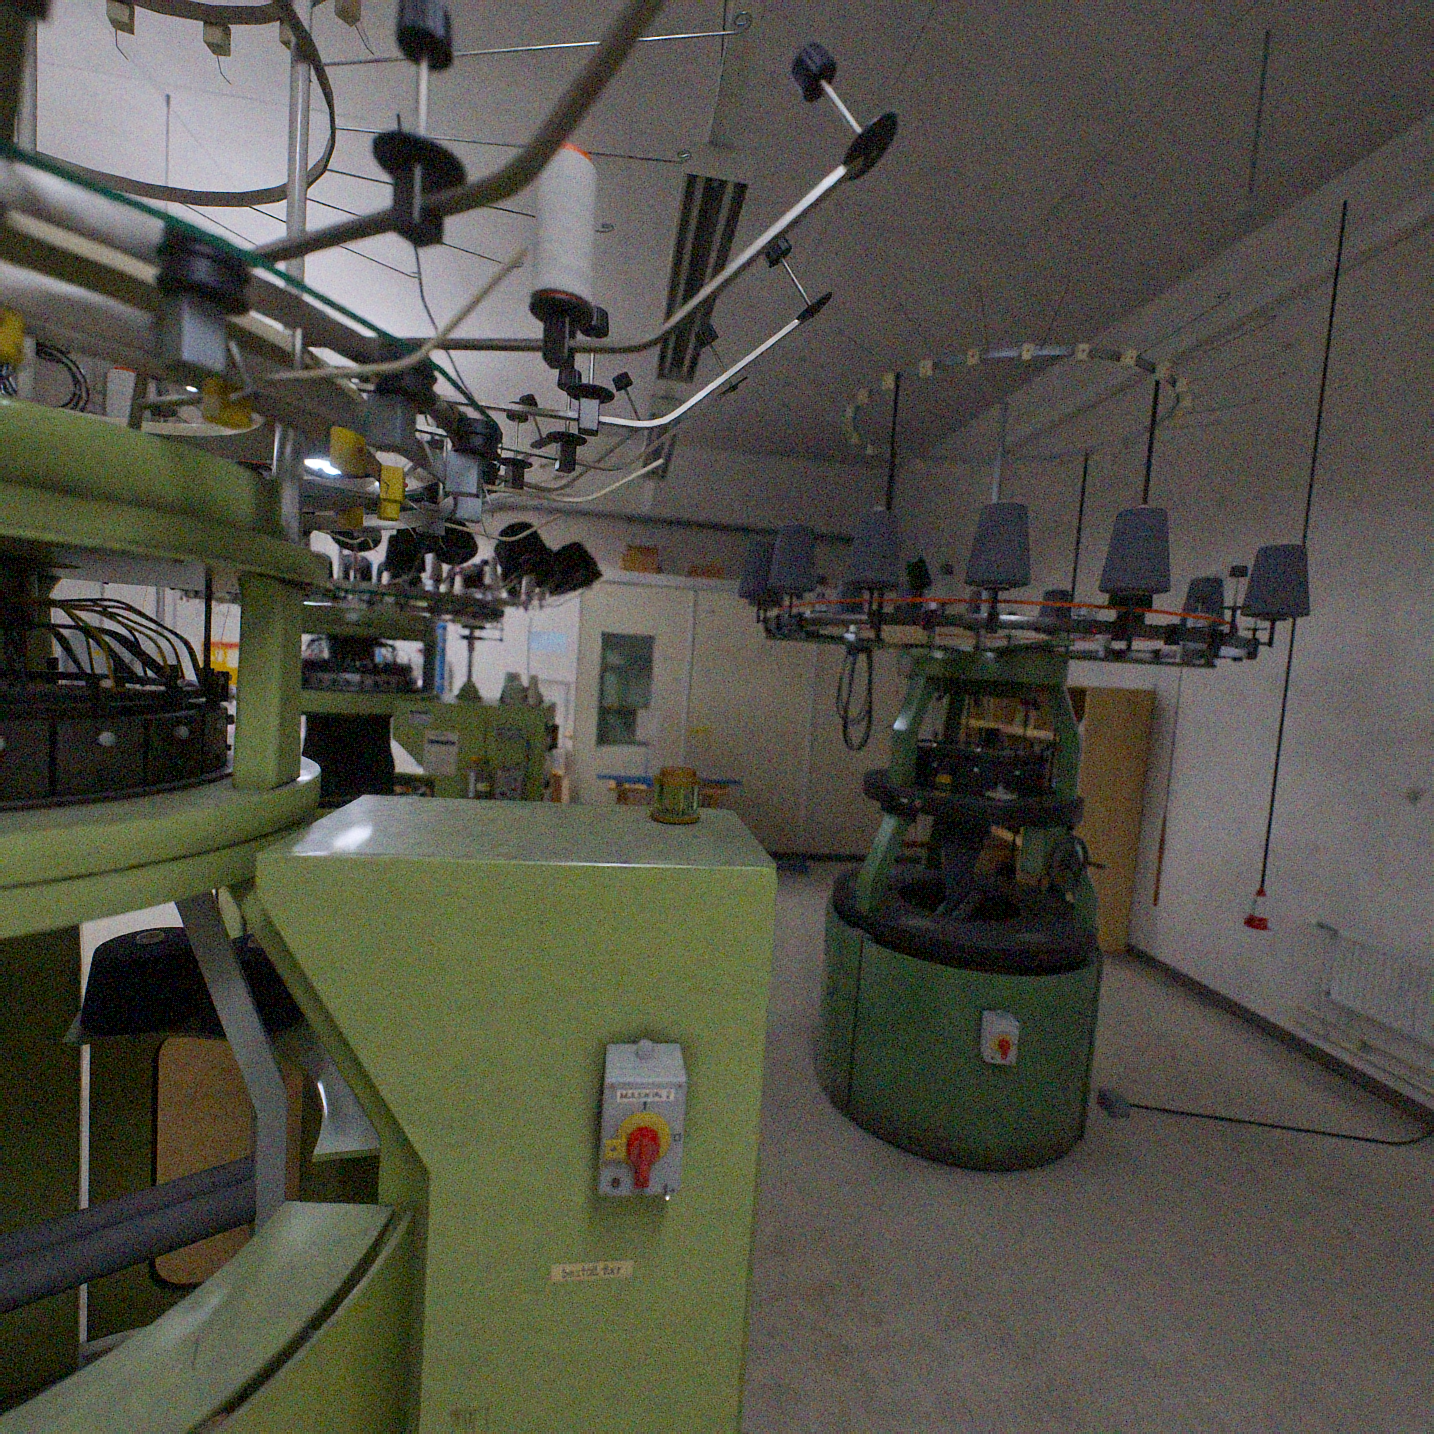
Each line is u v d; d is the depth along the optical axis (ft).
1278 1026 12.339
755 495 30.422
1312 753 12.065
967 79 10.779
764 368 21.618
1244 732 13.382
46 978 4.750
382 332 2.397
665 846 3.338
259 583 3.150
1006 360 19.980
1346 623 11.631
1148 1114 9.904
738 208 7.401
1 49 1.489
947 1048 8.404
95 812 2.621
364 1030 2.901
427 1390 3.055
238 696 3.190
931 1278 6.936
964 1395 5.818
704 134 12.264
